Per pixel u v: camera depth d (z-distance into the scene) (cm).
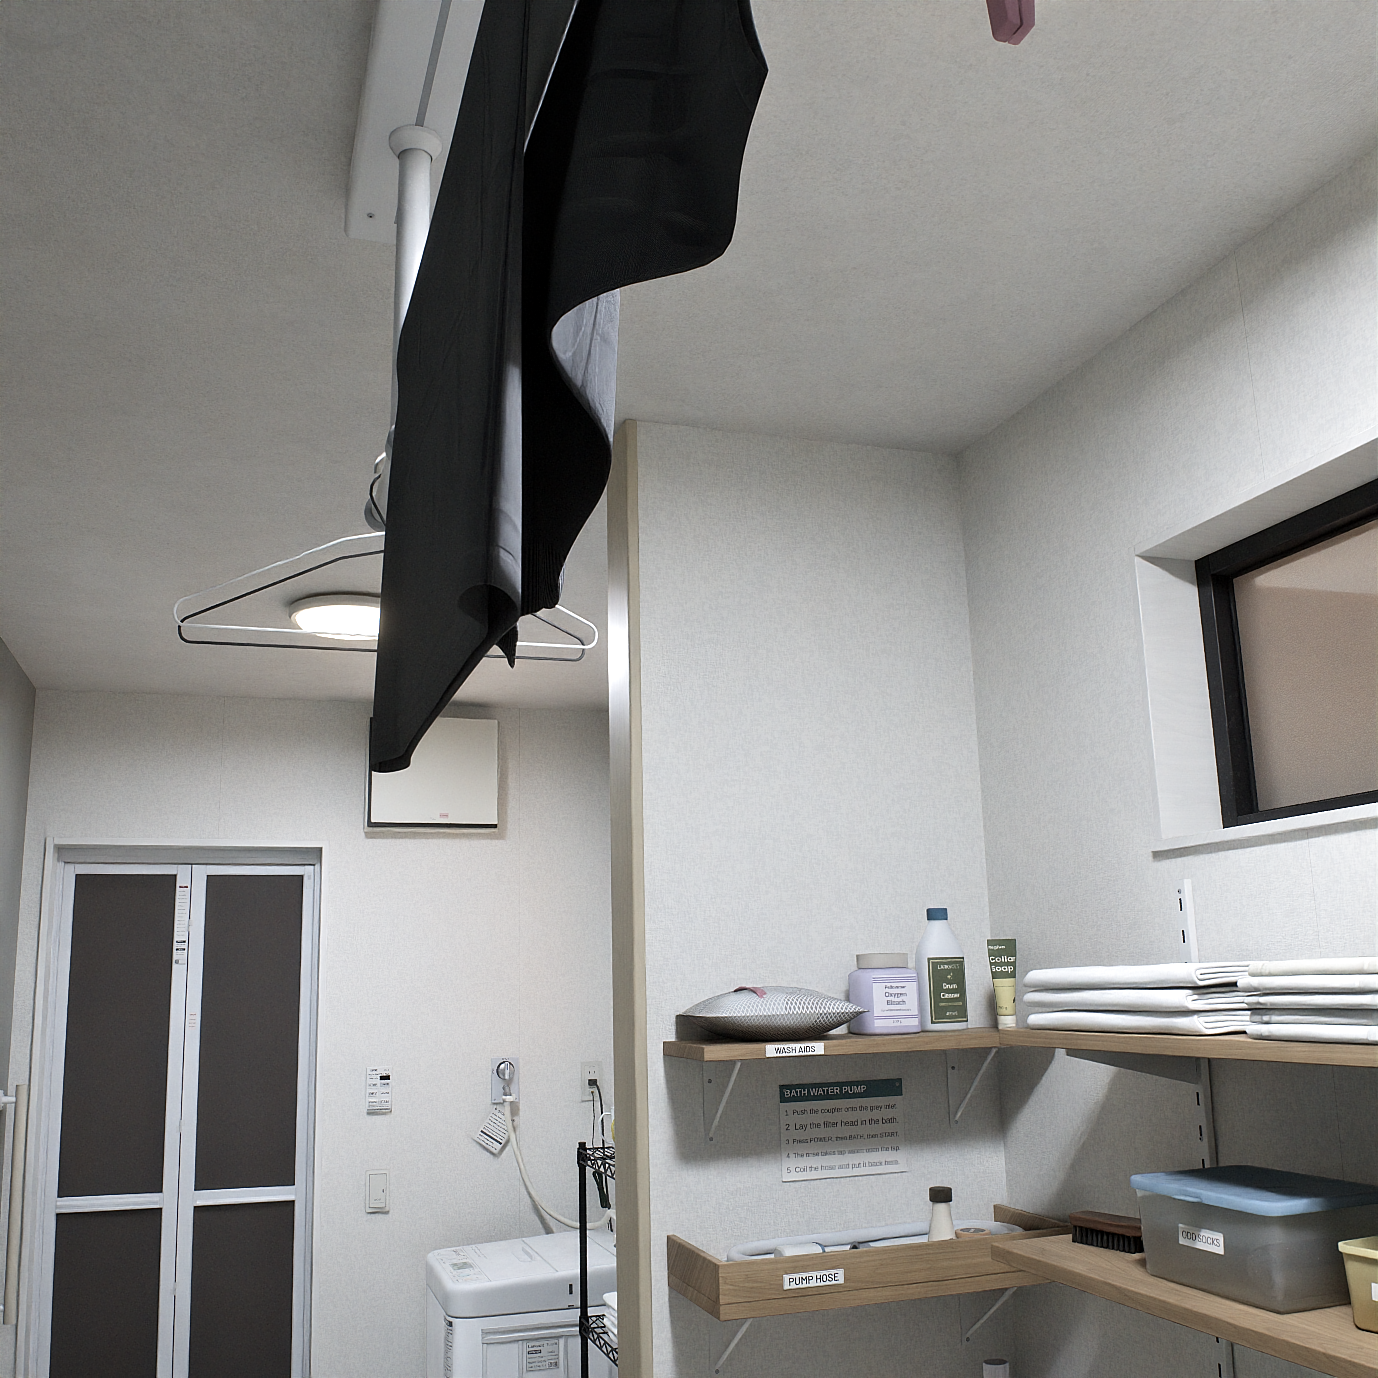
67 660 363.4
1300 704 172.1
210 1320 388.1
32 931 382.9
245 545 272.6
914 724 221.3
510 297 55.4
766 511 220.9
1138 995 145.9
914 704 222.1
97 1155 388.0
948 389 208.0
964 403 213.3
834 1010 185.8
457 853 426.4
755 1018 182.9
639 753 204.4
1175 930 174.1
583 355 60.8
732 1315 169.5
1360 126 142.9
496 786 424.8
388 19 116.1
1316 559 170.5
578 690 418.1
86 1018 394.8
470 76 71.6
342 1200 394.1
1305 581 172.2
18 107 134.0
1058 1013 160.4
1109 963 187.2
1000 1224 198.4
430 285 88.4
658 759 206.0
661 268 56.7
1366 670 161.8
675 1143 194.5
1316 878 151.1
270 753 414.7
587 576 300.2
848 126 142.1
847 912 210.5
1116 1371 180.3
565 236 57.9
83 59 127.4
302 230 158.9
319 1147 394.1
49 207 151.9
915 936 213.4
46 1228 378.7
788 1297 172.4
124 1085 394.3
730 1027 183.7
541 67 72.1
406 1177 401.1
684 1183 193.6
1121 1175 182.0
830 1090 203.2
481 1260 367.3
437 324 84.0
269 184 149.4
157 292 171.9
